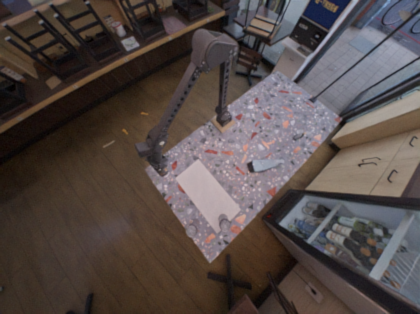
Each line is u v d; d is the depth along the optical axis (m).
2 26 0.780
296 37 1.171
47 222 1.354
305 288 0.934
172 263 1.249
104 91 1.784
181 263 1.249
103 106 1.862
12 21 0.794
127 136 1.702
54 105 1.507
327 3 0.875
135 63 1.769
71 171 1.544
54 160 1.590
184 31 1.359
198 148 0.800
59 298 1.135
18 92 0.963
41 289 1.153
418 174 0.658
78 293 1.153
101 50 1.181
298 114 0.884
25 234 1.309
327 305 0.784
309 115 0.882
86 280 1.190
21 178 1.510
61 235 1.315
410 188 0.635
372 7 2.237
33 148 1.643
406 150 0.842
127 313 1.113
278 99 0.925
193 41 0.299
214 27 2.114
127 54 1.206
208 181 0.732
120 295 1.157
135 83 2.002
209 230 0.654
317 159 1.604
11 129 1.381
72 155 1.613
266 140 0.819
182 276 1.214
